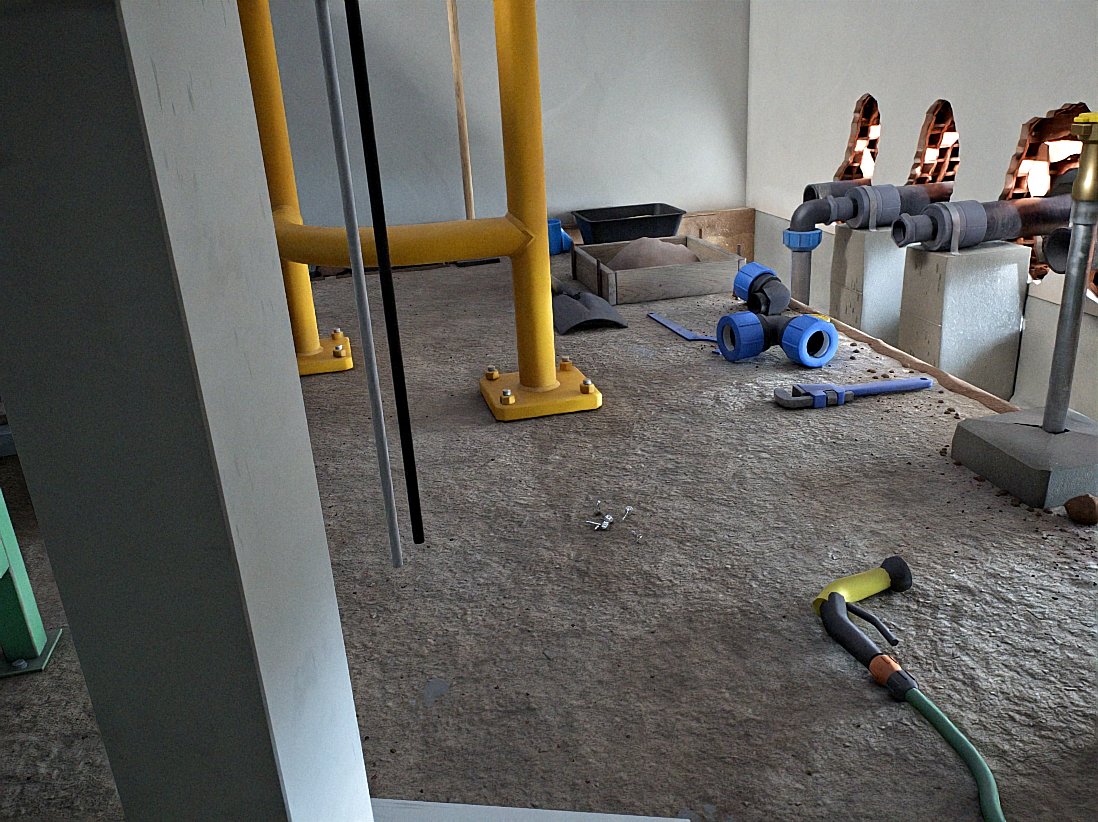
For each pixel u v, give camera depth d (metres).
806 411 1.812
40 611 1.274
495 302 2.803
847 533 1.348
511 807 0.870
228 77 0.419
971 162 2.689
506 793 0.905
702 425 1.775
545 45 3.822
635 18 3.866
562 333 2.418
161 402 0.399
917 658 1.066
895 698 0.996
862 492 1.469
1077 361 2.378
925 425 1.711
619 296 2.677
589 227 3.270
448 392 2.043
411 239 1.754
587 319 2.423
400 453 1.731
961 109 2.701
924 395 1.857
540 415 1.856
